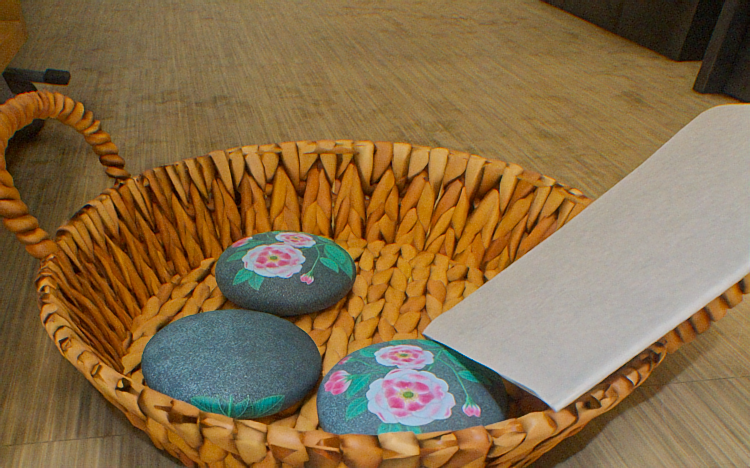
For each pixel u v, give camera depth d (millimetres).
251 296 502
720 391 467
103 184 740
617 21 1248
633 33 1208
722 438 431
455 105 944
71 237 469
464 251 584
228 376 409
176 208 560
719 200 347
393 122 891
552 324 361
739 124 387
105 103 956
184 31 1289
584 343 333
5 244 634
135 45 1208
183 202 567
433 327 443
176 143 834
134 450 424
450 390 389
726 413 449
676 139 420
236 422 317
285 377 416
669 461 416
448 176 580
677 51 1107
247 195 593
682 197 370
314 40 1232
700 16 1068
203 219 578
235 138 847
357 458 310
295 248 532
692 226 346
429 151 582
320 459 317
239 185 594
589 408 326
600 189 725
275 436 309
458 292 546
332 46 1198
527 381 339
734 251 312
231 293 512
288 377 417
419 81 1033
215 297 537
